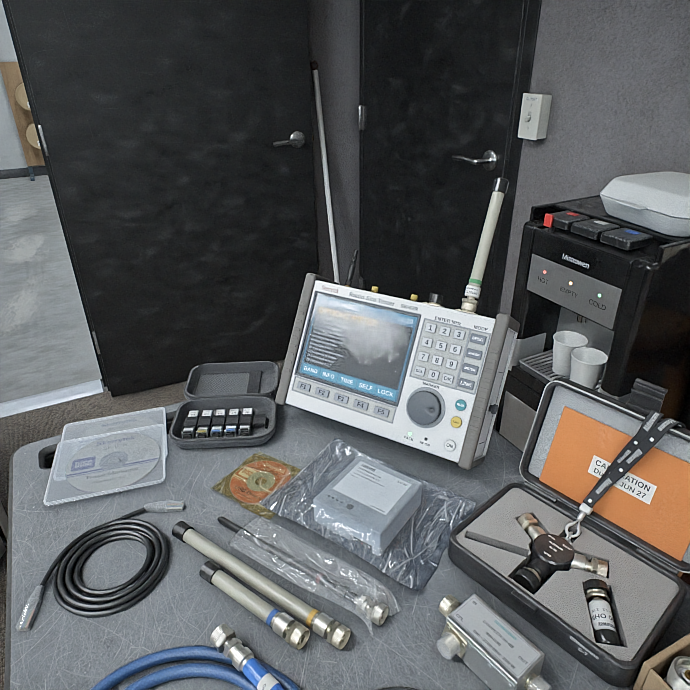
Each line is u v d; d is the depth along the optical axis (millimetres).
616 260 1022
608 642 483
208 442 755
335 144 2437
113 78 1862
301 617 528
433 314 702
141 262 2167
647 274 975
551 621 505
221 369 934
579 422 609
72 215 1994
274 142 2112
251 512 663
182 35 1888
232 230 2259
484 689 479
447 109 1904
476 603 512
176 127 2006
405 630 528
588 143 1449
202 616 543
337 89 2336
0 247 4178
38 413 2281
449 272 2113
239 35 1958
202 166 2102
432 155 2038
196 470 729
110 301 2184
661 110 1260
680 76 1206
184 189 2112
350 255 2720
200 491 695
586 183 1483
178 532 617
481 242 700
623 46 1304
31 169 6425
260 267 2380
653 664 453
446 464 735
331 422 819
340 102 2367
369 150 2426
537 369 1289
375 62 2226
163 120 1979
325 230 2596
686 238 999
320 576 567
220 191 2170
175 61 1914
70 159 1915
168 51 1892
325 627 513
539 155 1602
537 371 1281
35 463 745
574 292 1125
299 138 2172
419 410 689
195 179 2112
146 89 1915
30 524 650
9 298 3328
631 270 1000
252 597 542
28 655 510
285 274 2443
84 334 2903
